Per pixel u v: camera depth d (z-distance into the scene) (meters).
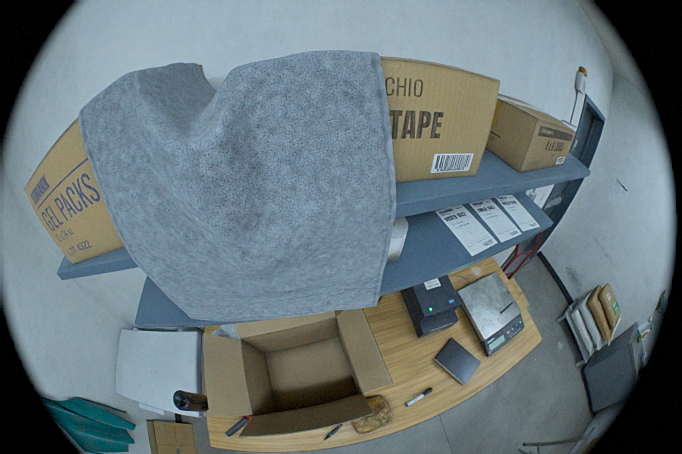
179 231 0.196
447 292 0.835
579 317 1.005
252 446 0.492
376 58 0.155
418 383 0.694
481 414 0.970
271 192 0.204
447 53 0.378
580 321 0.975
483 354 0.723
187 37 0.244
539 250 1.967
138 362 0.719
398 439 0.987
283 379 0.743
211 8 0.216
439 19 0.307
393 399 0.658
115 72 0.207
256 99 0.161
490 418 0.907
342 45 0.349
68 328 0.372
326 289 0.338
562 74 0.373
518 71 0.403
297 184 0.211
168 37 0.223
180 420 0.959
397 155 0.242
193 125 0.153
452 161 0.259
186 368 0.775
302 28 0.307
